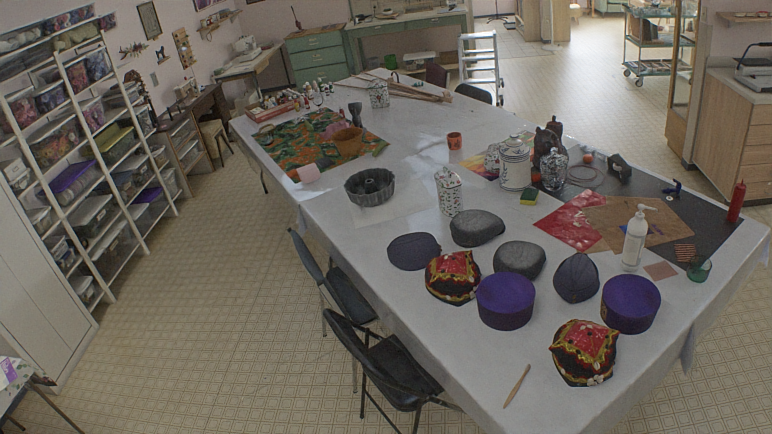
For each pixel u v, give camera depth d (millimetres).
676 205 1831
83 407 2258
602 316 1405
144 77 4050
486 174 2301
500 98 4873
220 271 3208
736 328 2019
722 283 1415
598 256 1668
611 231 1768
